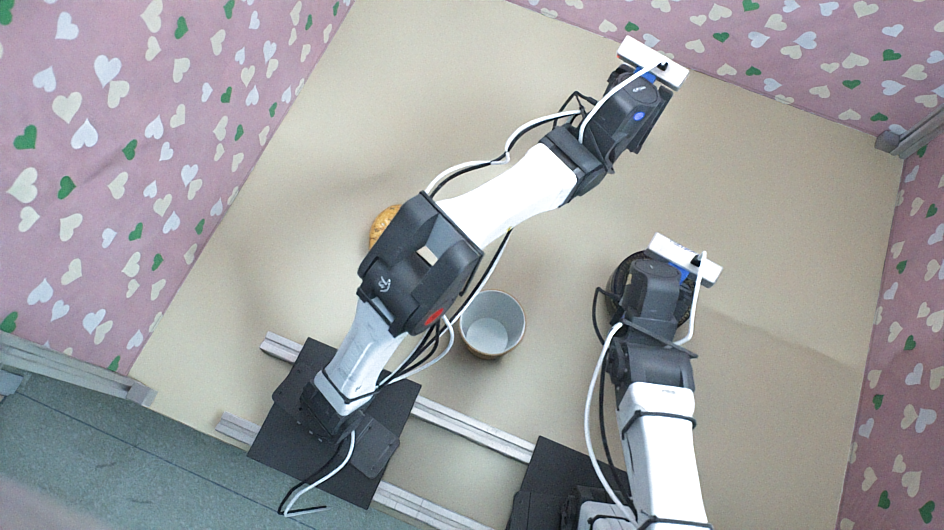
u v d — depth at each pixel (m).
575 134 0.767
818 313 1.083
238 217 1.083
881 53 1.048
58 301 0.772
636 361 0.649
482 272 1.074
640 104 0.712
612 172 0.751
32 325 0.745
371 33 1.229
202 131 0.924
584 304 1.065
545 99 1.200
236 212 1.086
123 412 1.775
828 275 1.108
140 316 0.957
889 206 1.162
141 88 0.766
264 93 1.053
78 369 0.814
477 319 1.040
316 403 0.816
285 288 1.045
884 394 0.977
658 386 0.630
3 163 0.620
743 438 1.004
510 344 0.989
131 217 0.844
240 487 1.726
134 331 0.957
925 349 0.925
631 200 1.137
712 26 1.133
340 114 1.163
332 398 0.789
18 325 0.723
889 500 0.874
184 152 0.901
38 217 0.690
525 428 0.990
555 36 1.251
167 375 0.987
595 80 1.221
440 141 1.156
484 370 1.018
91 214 0.768
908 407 0.912
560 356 1.032
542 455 0.943
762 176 1.169
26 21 0.585
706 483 0.977
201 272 1.047
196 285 1.039
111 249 0.830
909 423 0.896
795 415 1.021
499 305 0.990
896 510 0.853
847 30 1.035
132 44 0.723
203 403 0.976
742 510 0.967
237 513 1.704
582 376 1.023
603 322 1.056
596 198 1.134
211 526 1.689
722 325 1.066
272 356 1.006
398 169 1.132
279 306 1.034
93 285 0.823
